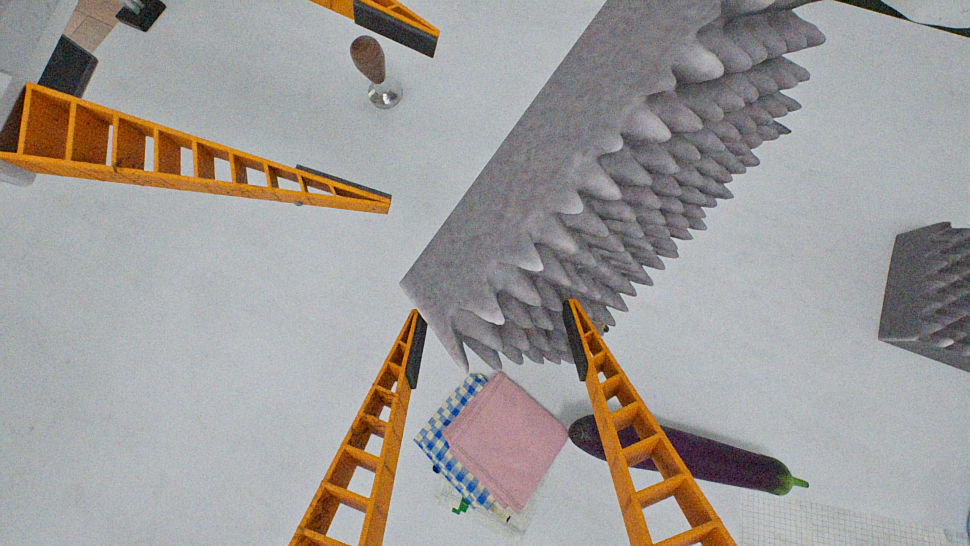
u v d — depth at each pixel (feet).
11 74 0.287
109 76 1.766
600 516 1.129
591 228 0.385
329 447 1.253
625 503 0.265
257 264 1.447
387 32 0.420
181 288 1.453
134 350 1.407
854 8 1.475
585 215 0.386
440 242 0.436
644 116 0.332
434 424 1.227
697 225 0.639
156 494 1.269
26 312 1.493
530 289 0.378
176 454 1.296
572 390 1.225
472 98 1.540
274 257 1.447
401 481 1.206
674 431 1.082
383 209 0.391
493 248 0.387
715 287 1.262
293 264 1.432
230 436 1.294
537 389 1.236
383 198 0.381
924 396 1.124
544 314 0.477
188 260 1.480
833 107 1.381
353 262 1.410
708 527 0.232
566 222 0.394
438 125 1.524
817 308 1.215
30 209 1.618
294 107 1.616
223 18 1.788
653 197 0.423
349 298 1.377
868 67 1.407
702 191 0.557
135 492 1.277
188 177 0.325
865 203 1.283
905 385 1.136
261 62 1.696
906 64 1.395
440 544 1.151
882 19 1.451
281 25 1.740
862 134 1.345
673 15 0.331
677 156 0.418
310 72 1.655
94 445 1.332
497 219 0.394
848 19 1.465
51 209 1.607
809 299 1.224
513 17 1.623
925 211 1.257
